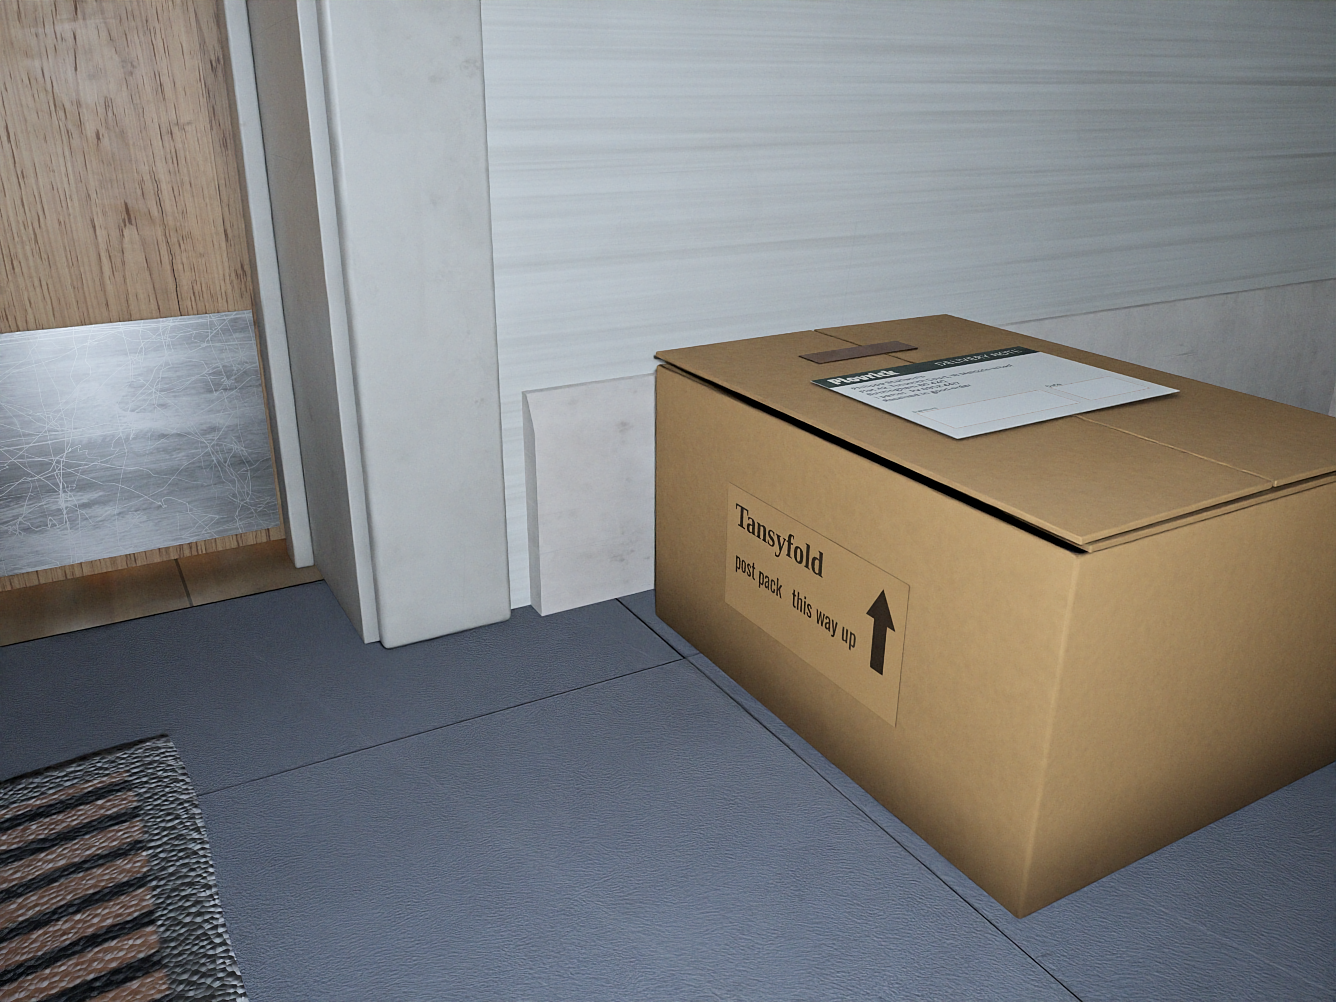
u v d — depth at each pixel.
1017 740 0.415
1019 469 0.433
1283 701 0.484
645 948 0.418
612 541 0.680
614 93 0.604
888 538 0.461
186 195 0.651
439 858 0.465
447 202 0.561
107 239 0.638
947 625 0.438
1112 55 0.782
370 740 0.547
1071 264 0.831
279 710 0.572
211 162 0.652
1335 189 0.971
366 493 0.597
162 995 0.384
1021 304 0.818
